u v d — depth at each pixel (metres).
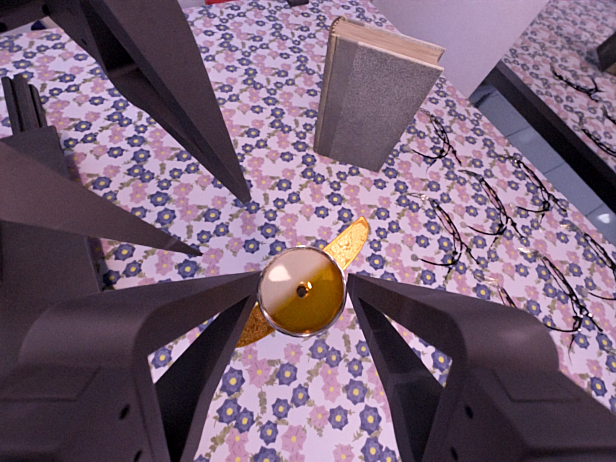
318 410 0.284
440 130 0.493
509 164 0.483
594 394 0.332
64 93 0.412
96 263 0.315
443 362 0.323
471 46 0.589
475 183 0.452
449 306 0.051
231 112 0.443
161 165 0.383
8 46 0.436
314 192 0.399
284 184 0.398
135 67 0.090
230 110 0.444
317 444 0.272
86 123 0.395
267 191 0.389
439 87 0.549
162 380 0.065
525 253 0.406
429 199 0.424
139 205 0.353
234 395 0.280
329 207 0.392
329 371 0.302
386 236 0.385
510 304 0.364
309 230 0.372
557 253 0.414
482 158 0.479
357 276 0.102
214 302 0.066
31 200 0.050
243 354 0.297
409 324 0.059
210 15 0.544
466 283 0.371
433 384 0.068
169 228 0.345
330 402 0.289
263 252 0.349
